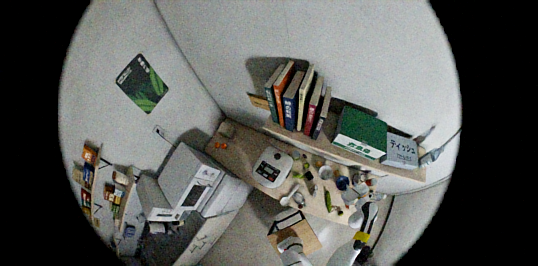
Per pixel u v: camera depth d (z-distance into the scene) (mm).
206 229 665
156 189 543
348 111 321
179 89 778
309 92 346
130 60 373
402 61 122
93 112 188
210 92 1009
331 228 815
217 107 1199
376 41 151
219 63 583
